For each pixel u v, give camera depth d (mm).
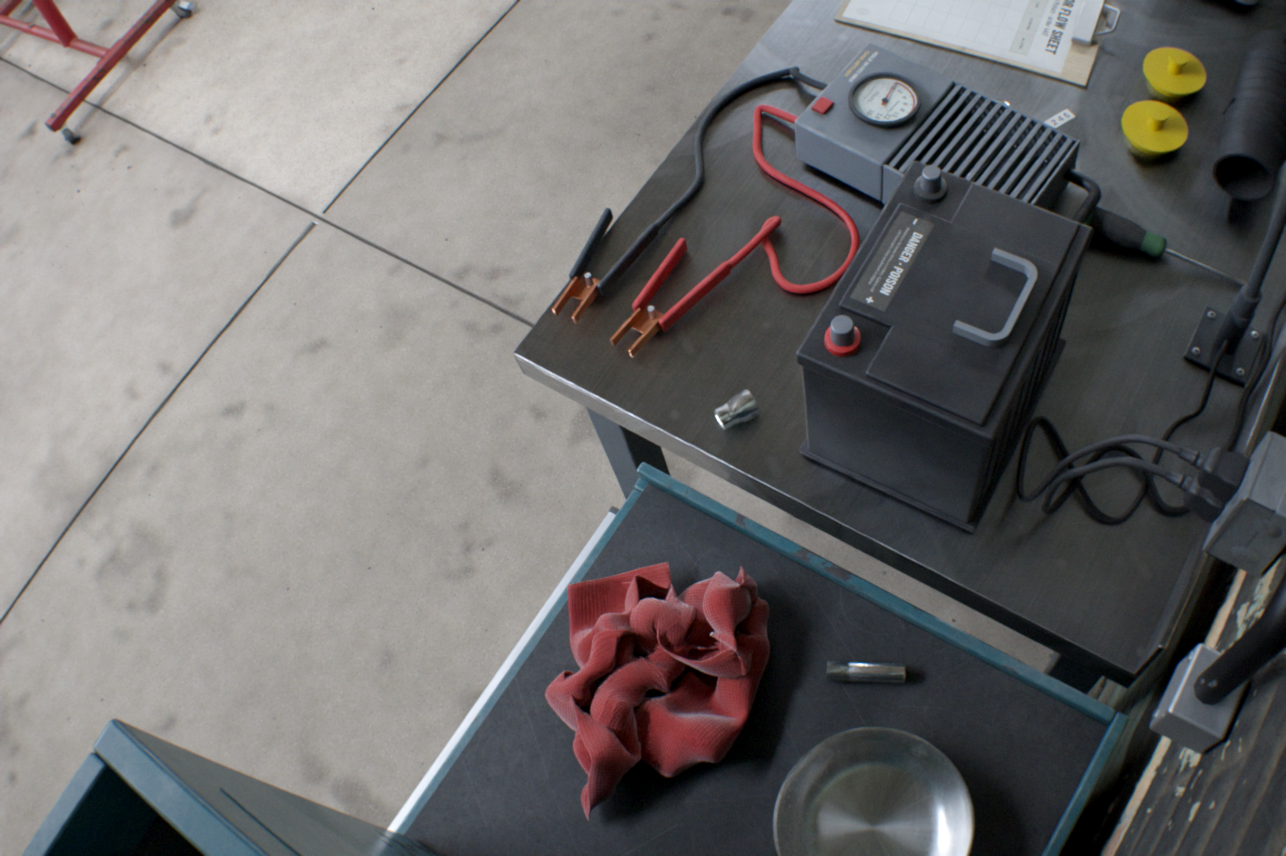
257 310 2442
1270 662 596
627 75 2608
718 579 933
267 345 2391
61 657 2104
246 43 2900
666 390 1153
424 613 2045
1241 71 1184
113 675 2070
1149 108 1189
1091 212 1133
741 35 2619
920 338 905
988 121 1171
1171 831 624
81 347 2479
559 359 1189
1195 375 1073
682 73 2586
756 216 1240
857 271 951
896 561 1056
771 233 1227
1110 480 1036
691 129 1314
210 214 2608
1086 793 836
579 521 2088
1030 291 900
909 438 943
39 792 1968
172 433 2320
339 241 2498
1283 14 1285
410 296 2392
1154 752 849
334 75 2771
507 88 2647
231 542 2173
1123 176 1198
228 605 2108
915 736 852
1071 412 1075
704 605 921
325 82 2764
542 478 2141
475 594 2049
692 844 879
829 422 1003
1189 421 1051
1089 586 992
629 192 2438
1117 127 1231
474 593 2050
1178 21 1298
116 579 2172
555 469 2146
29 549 2238
